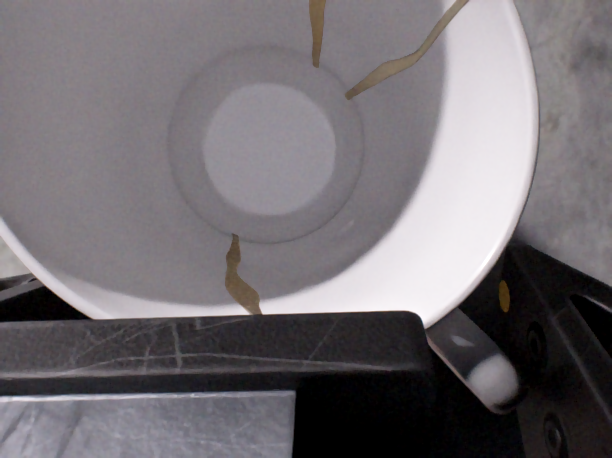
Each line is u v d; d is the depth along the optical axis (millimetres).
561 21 159
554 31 159
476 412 166
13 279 85
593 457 66
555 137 161
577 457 70
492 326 164
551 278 86
